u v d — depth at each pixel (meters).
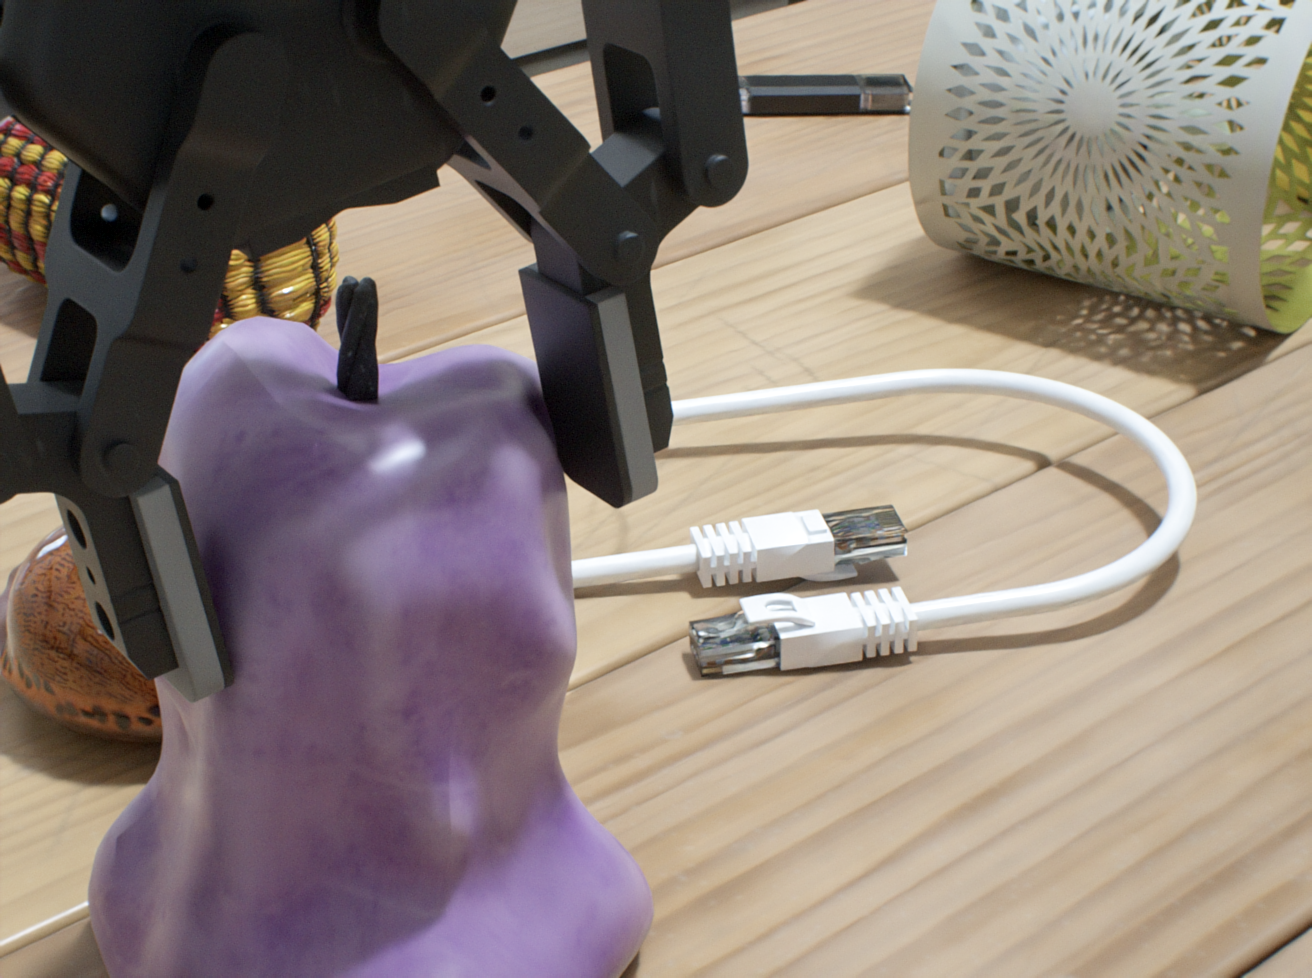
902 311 0.736
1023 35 0.700
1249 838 0.514
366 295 0.421
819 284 0.752
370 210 0.797
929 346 0.715
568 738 0.542
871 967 0.477
